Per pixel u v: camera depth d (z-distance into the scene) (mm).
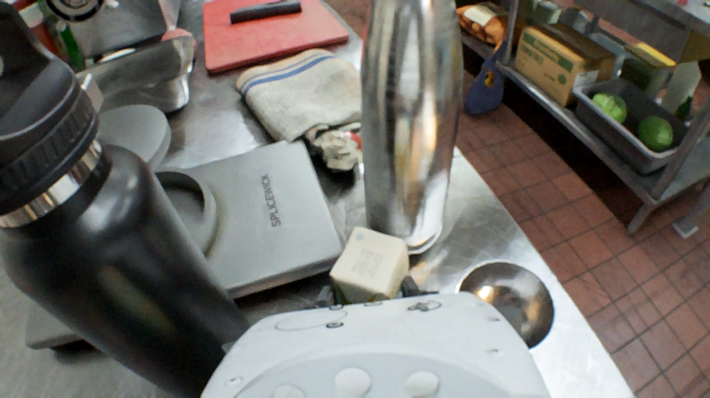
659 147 1285
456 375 61
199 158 447
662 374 969
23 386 251
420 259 330
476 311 121
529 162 1694
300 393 74
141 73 578
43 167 88
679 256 1263
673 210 1426
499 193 1573
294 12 730
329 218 330
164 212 138
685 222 1316
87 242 105
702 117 905
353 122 445
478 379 61
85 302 111
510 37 1747
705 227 1341
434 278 316
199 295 162
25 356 271
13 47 96
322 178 408
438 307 130
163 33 694
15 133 78
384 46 196
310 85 503
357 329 113
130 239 117
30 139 82
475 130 1876
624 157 1322
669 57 970
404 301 149
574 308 283
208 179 375
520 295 282
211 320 174
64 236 102
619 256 1302
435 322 112
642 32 1039
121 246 114
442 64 198
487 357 83
